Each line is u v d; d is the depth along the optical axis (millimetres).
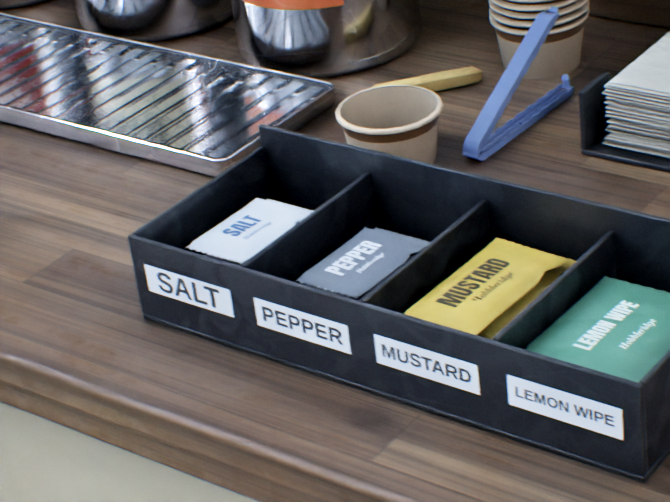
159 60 1187
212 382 851
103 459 921
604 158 1002
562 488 751
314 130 1078
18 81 1163
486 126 1014
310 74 1138
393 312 794
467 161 1020
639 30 1150
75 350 891
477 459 775
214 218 933
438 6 1224
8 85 1160
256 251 887
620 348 771
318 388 837
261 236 896
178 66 1155
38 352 893
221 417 825
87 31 1220
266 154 956
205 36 1225
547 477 759
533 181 990
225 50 1200
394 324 795
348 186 903
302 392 835
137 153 1067
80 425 881
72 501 960
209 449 824
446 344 781
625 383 728
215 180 927
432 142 1012
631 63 1002
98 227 1001
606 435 748
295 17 1119
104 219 1009
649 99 974
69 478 950
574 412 752
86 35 1222
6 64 1191
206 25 1227
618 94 986
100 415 866
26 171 1074
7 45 1246
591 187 976
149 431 847
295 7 1116
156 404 841
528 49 1032
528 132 1043
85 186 1047
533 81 1102
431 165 887
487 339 766
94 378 866
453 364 784
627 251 836
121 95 1150
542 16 1042
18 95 1144
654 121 979
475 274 831
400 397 817
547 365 749
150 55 1176
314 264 892
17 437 963
